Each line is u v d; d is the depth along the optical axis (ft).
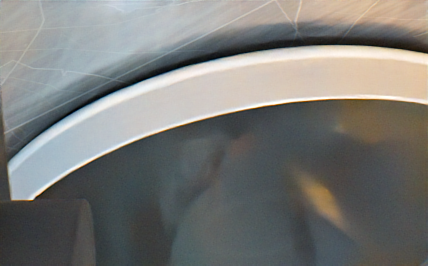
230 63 1.092
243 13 1.074
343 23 1.101
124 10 1.053
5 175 0.308
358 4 1.083
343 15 1.092
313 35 1.110
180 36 1.089
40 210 0.264
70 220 0.260
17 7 1.034
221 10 1.068
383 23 1.108
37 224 0.259
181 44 1.098
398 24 1.112
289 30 1.100
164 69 1.124
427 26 1.119
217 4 1.061
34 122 1.165
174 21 1.072
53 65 1.101
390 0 1.084
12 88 1.120
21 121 1.161
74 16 1.052
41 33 1.064
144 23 1.070
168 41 1.093
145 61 1.112
